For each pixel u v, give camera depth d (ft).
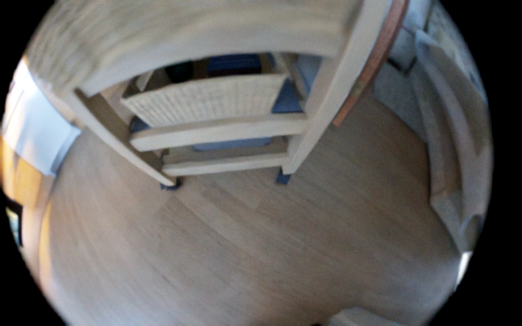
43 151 1.055
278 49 0.431
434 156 1.492
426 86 1.964
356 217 1.456
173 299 1.058
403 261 1.035
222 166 1.256
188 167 1.214
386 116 2.200
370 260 1.182
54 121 1.208
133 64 0.376
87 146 1.951
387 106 2.303
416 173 1.642
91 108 0.445
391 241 1.236
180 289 1.132
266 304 1.080
